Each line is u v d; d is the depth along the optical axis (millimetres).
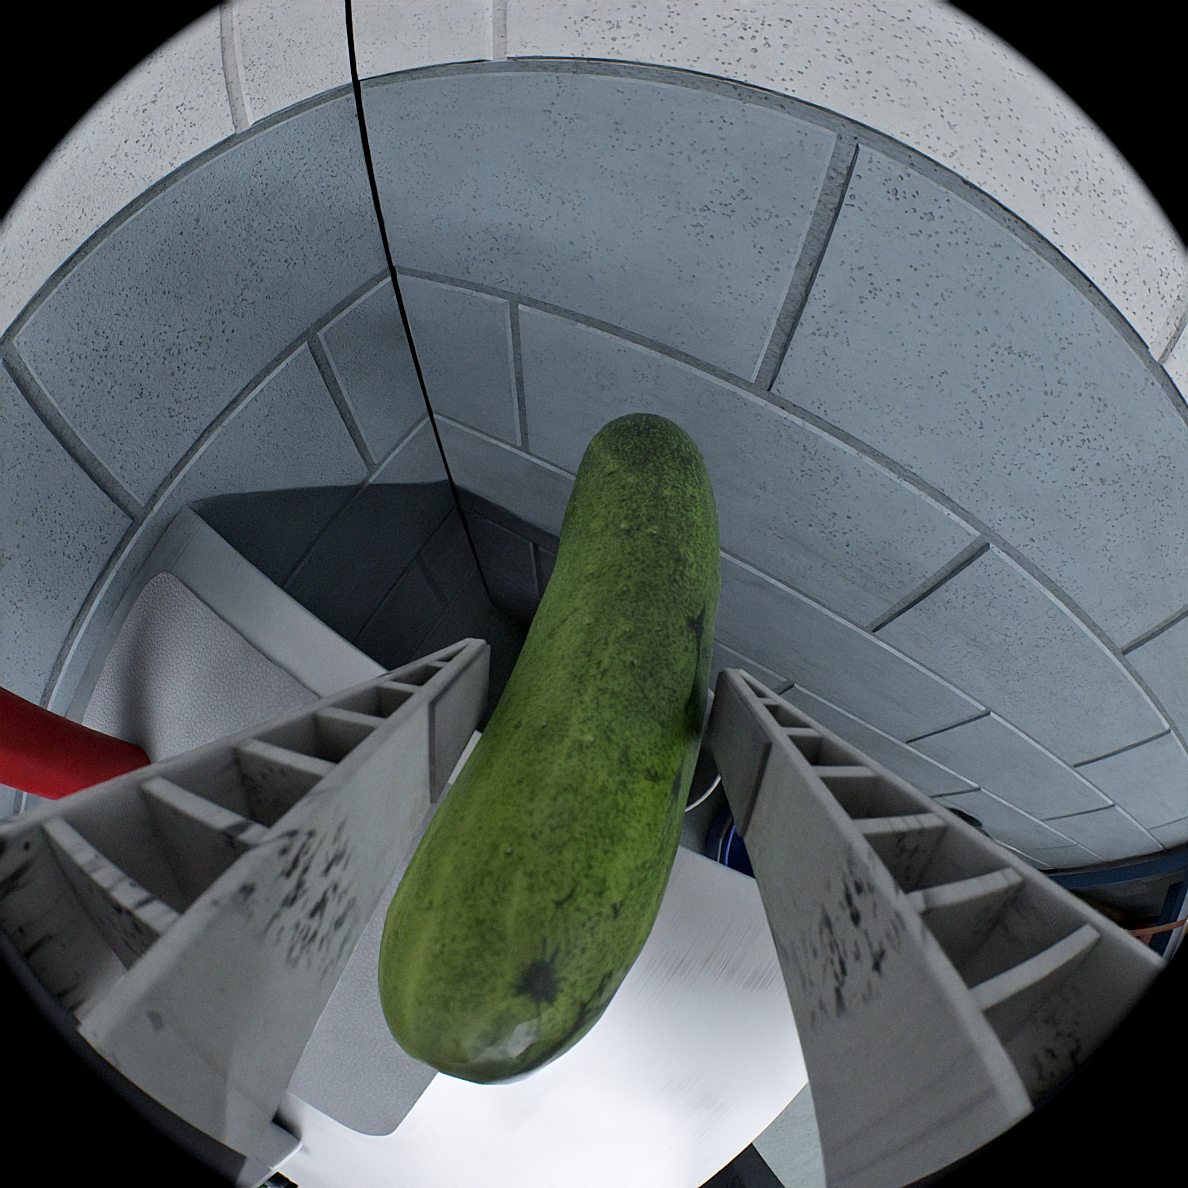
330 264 345
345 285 378
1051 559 279
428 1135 152
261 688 267
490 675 1173
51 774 132
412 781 61
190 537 313
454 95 216
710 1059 189
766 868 56
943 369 240
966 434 264
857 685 623
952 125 103
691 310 320
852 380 293
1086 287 120
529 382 481
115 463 247
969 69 57
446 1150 146
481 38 162
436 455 695
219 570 302
